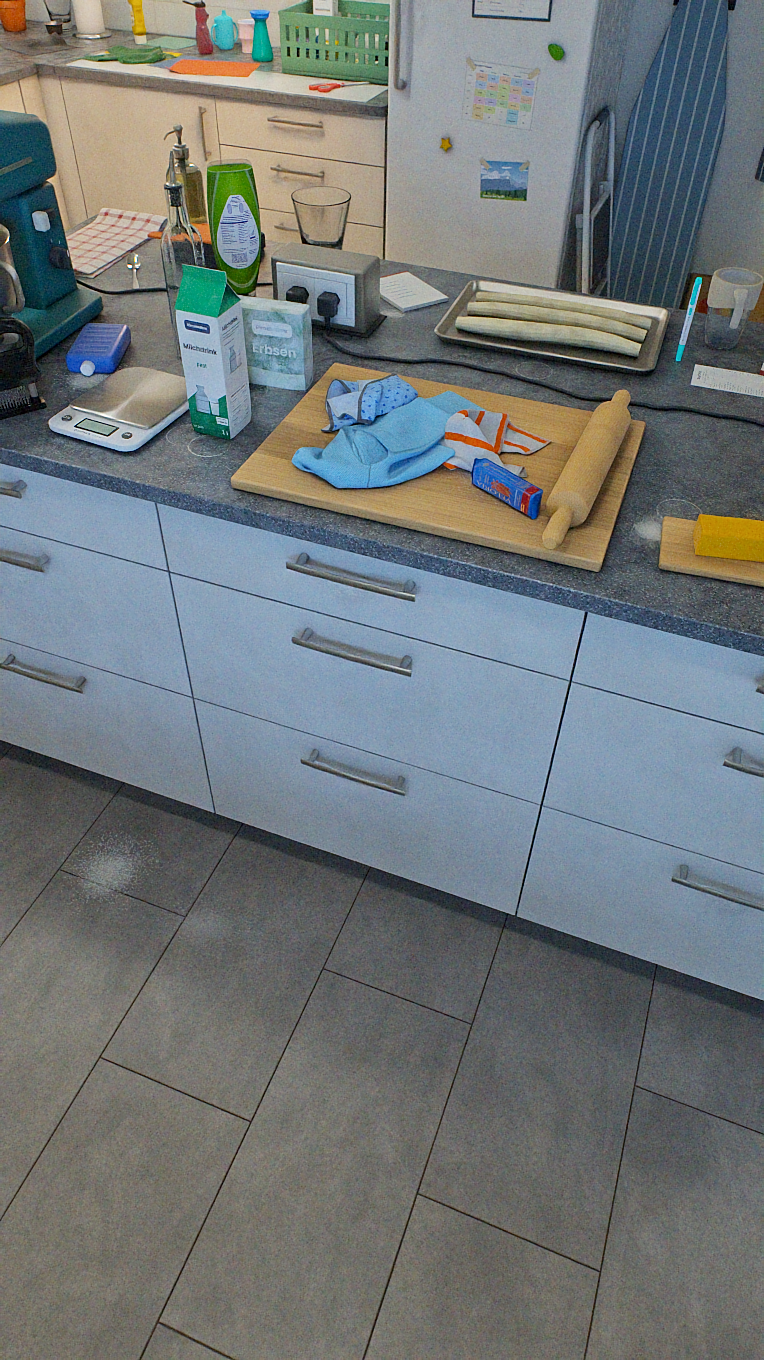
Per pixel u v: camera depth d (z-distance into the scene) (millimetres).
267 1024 1645
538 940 1777
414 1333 1323
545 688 1277
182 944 1754
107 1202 1435
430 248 2957
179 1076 1576
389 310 1693
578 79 2500
